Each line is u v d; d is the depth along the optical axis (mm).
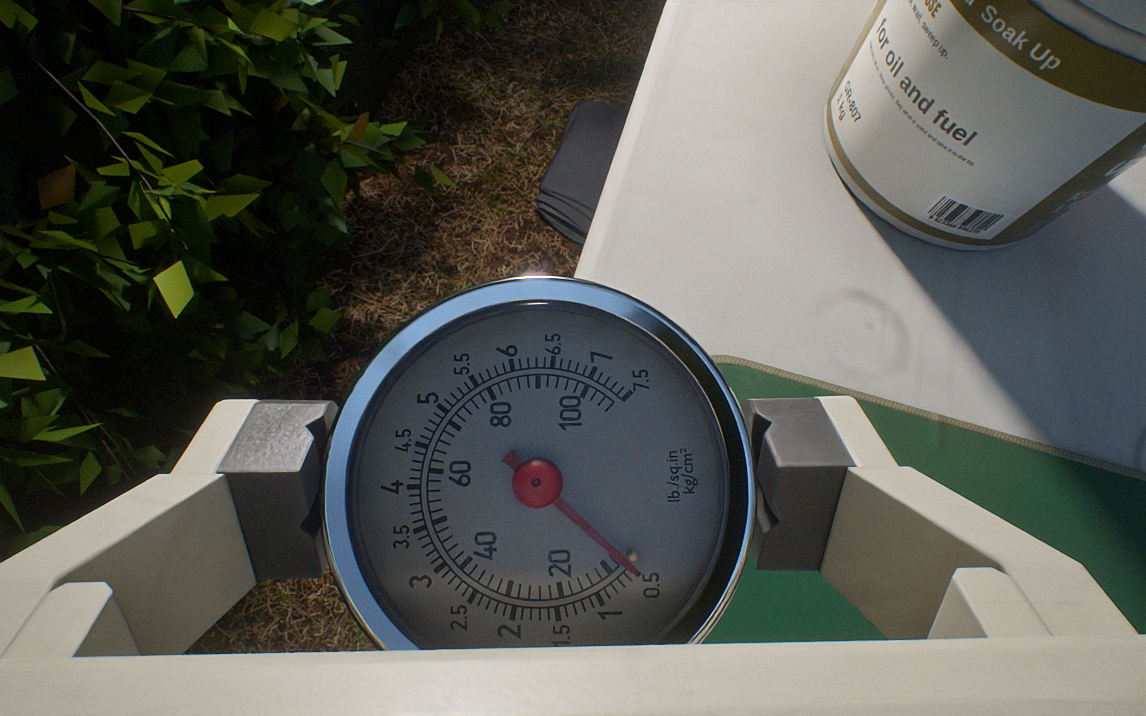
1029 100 253
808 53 373
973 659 56
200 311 671
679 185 327
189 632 86
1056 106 250
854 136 322
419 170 952
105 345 664
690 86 352
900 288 321
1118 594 273
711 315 302
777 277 314
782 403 100
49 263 505
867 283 320
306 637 900
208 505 84
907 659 56
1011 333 319
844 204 336
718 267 312
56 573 70
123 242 643
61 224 510
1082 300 333
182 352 738
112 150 593
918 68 277
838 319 310
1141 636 59
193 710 51
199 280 490
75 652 63
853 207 336
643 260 308
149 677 53
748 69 362
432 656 56
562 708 51
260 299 953
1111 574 276
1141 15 213
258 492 87
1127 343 326
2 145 488
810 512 92
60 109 495
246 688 52
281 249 857
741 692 53
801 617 253
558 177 1183
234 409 96
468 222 1178
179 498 81
